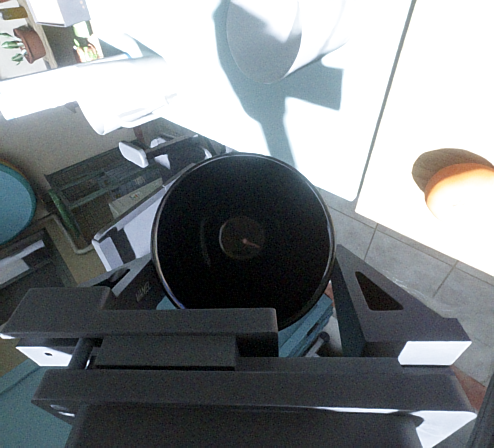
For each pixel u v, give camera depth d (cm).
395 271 128.9
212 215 19.9
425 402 6.0
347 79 26.7
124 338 8.3
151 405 6.8
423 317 9.7
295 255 15.8
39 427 126.7
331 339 195.3
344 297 11.5
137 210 99.7
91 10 60.4
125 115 263.4
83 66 51.8
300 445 6.0
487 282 101.6
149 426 6.6
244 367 7.7
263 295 15.2
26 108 47.8
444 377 6.3
